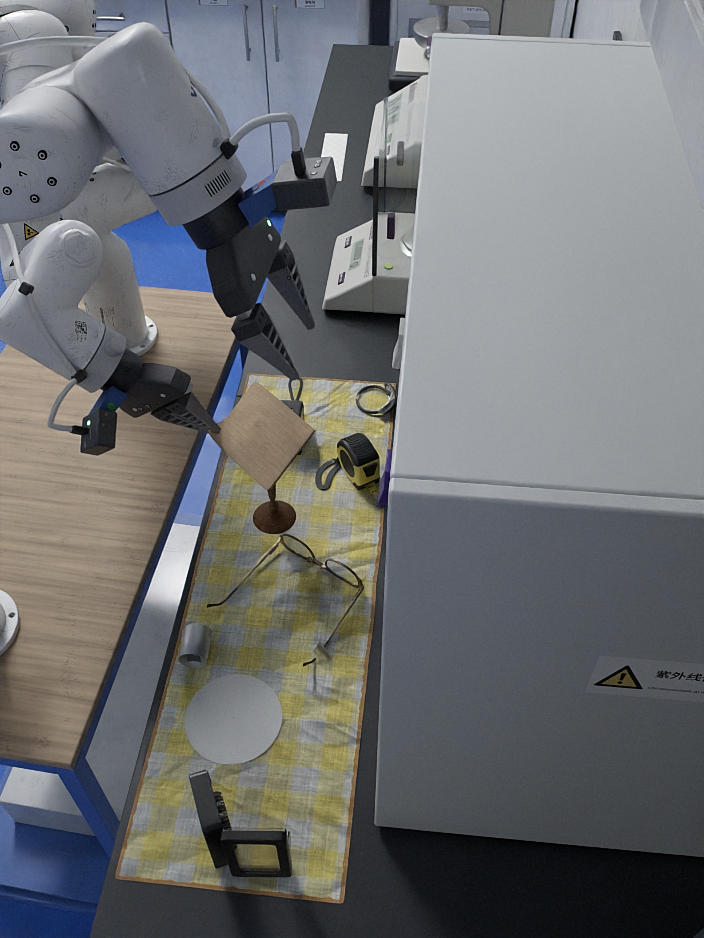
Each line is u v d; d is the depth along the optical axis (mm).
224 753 993
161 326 1576
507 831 905
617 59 934
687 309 647
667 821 846
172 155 649
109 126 644
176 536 1960
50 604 1183
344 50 2250
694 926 870
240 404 1105
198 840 930
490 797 846
